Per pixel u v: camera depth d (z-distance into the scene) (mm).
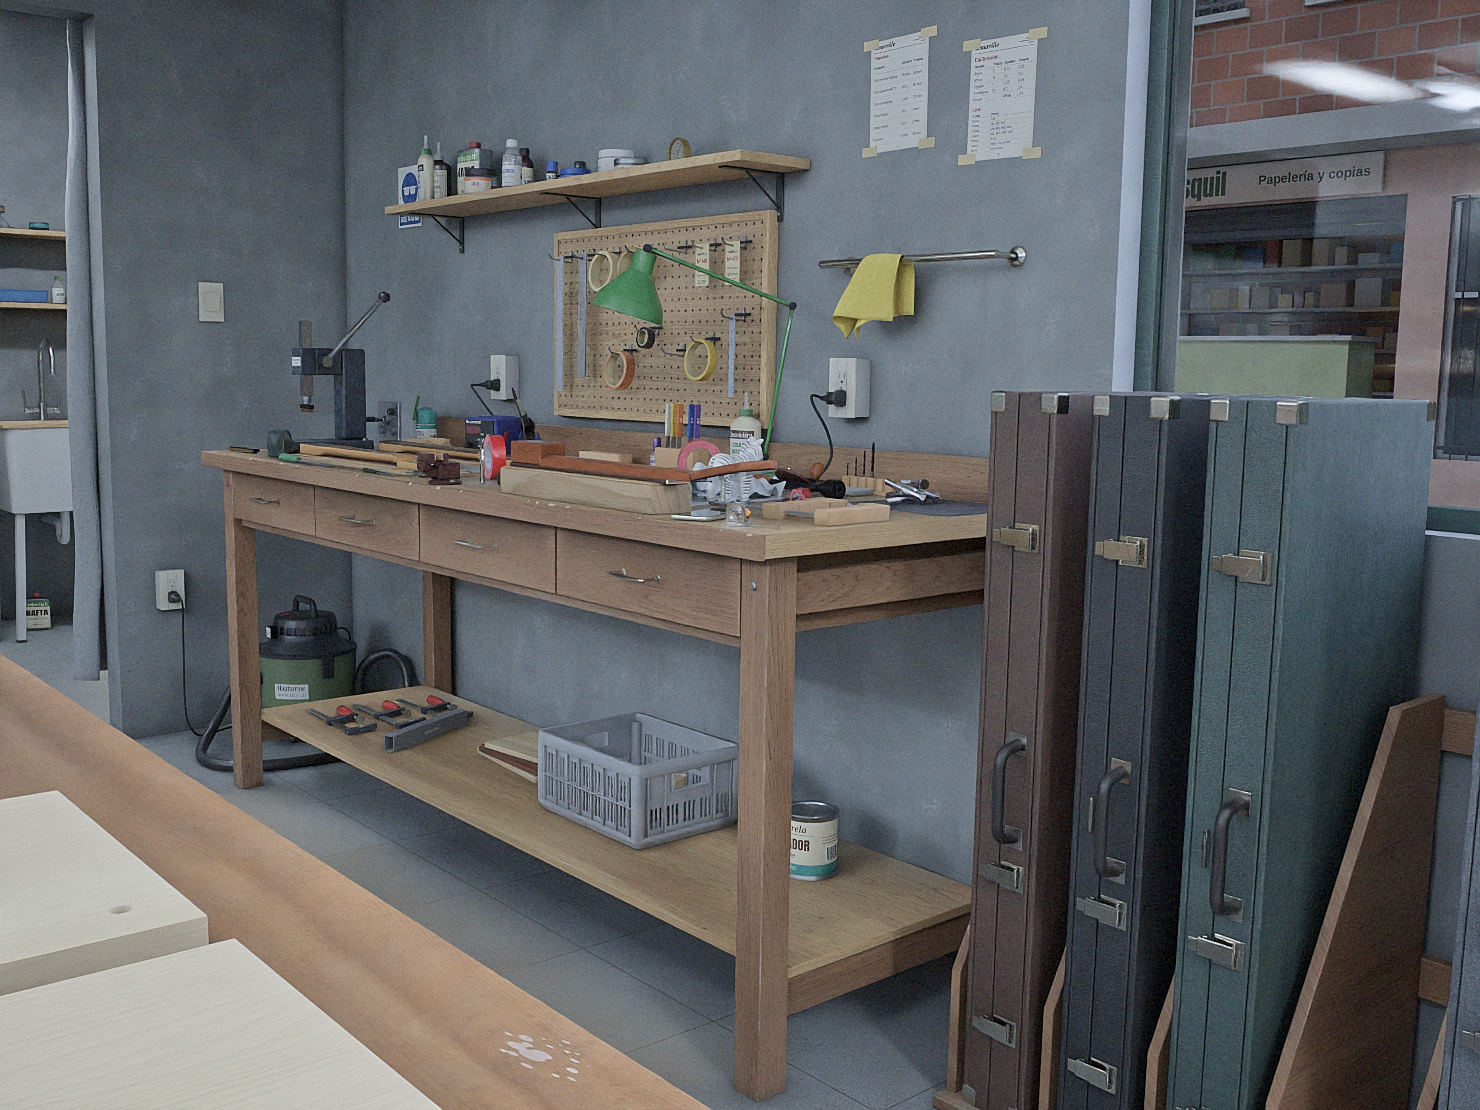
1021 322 2507
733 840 2824
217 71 4171
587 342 3481
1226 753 1785
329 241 4459
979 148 2547
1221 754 1791
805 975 2262
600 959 2725
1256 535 1731
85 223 4098
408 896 3028
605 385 3437
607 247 3388
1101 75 2342
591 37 3414
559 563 2505
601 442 3478
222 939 707
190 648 4316
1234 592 1761
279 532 3491
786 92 2915
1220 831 1746
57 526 5953
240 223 4269
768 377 2994
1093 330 2394
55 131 6003
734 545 2068
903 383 2732
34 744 1055
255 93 4252
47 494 5606
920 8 2626
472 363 3953
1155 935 1938
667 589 2272
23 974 636
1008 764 2056
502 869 3201
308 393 3669
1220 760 1792
